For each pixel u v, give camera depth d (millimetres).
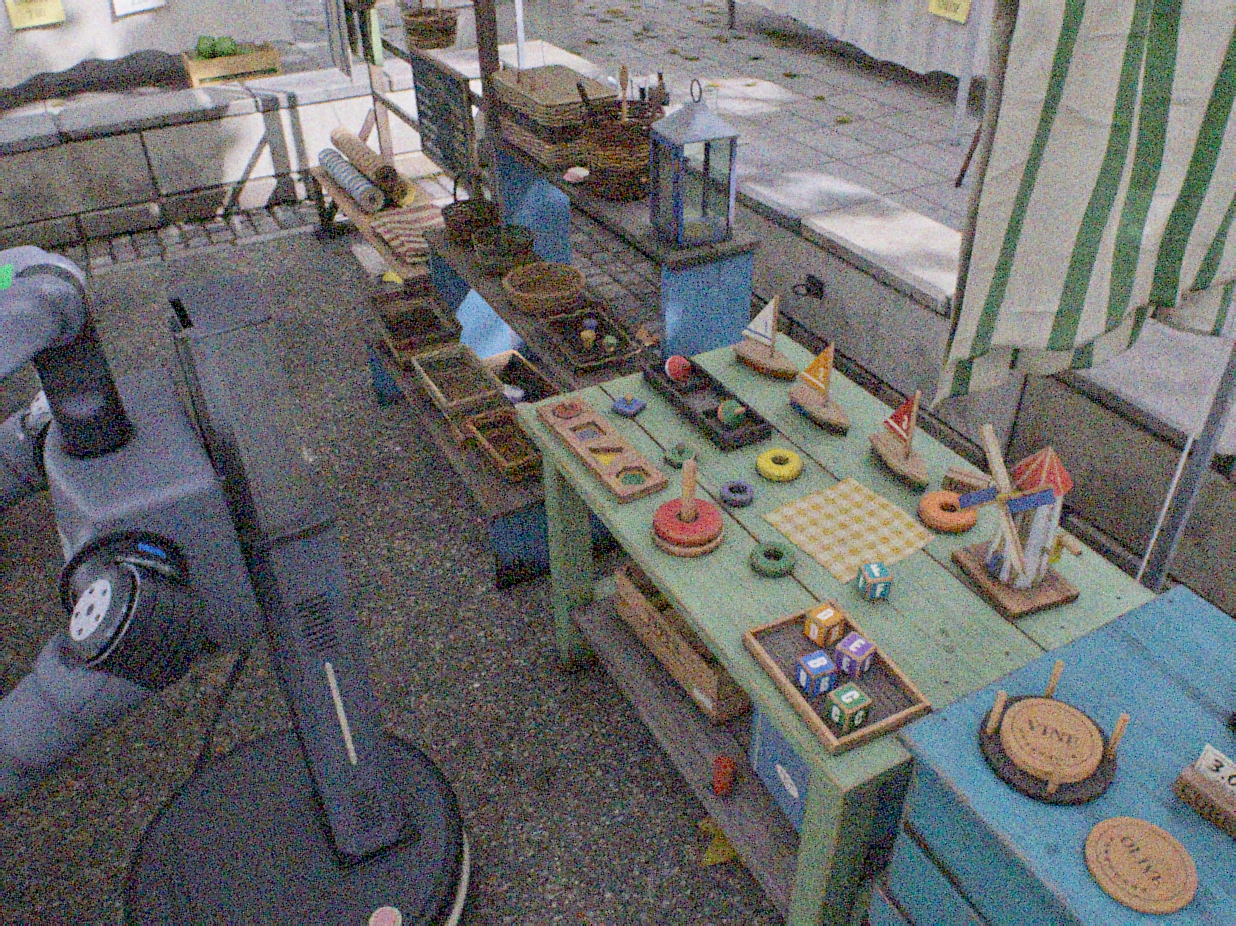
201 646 970
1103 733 987
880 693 1291
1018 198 1078
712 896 1771
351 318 3668
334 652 1306
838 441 1783
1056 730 974
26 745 941
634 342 2323
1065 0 958
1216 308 1418
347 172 3770
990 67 997
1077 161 1091
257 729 2095
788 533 1570
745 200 3339
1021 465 1368
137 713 2132
